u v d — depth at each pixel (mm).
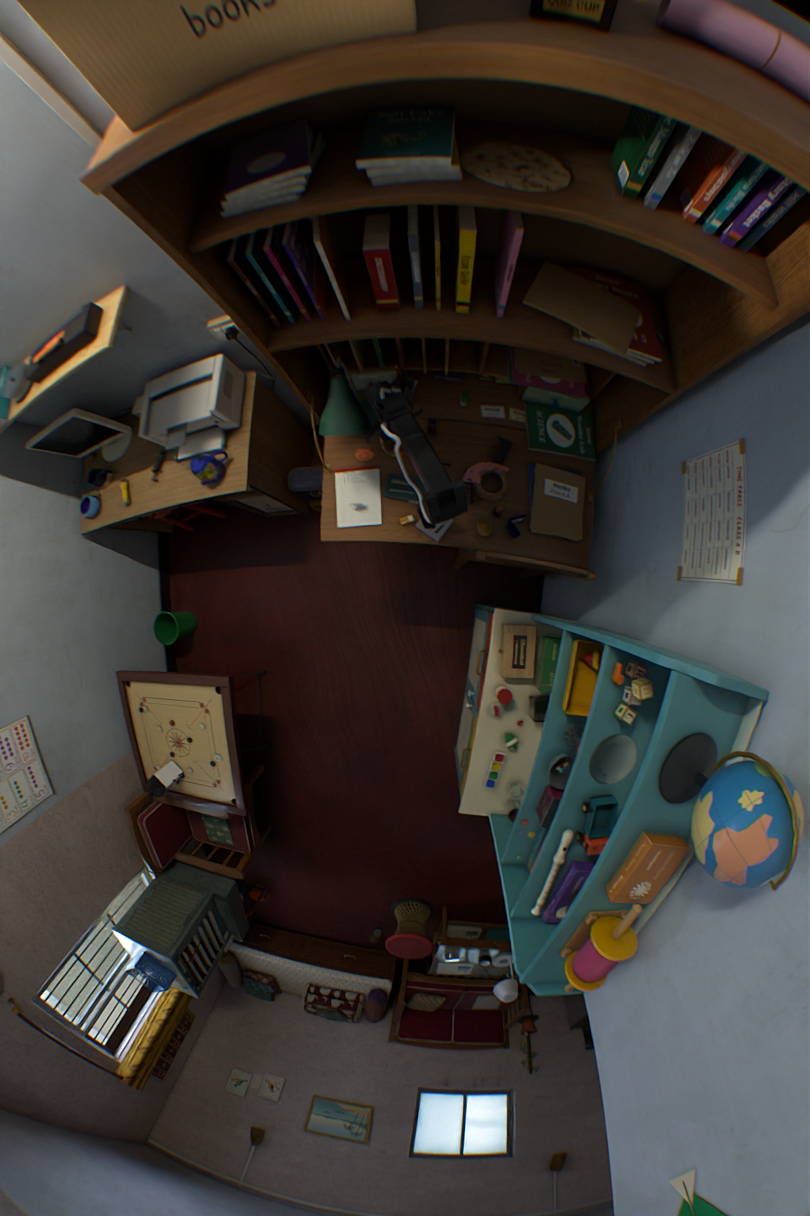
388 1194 1137
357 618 1843
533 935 848
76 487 1025
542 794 1000
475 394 726
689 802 426
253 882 2974
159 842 1939
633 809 455
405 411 485
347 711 2084
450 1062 2371
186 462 965
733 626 371
